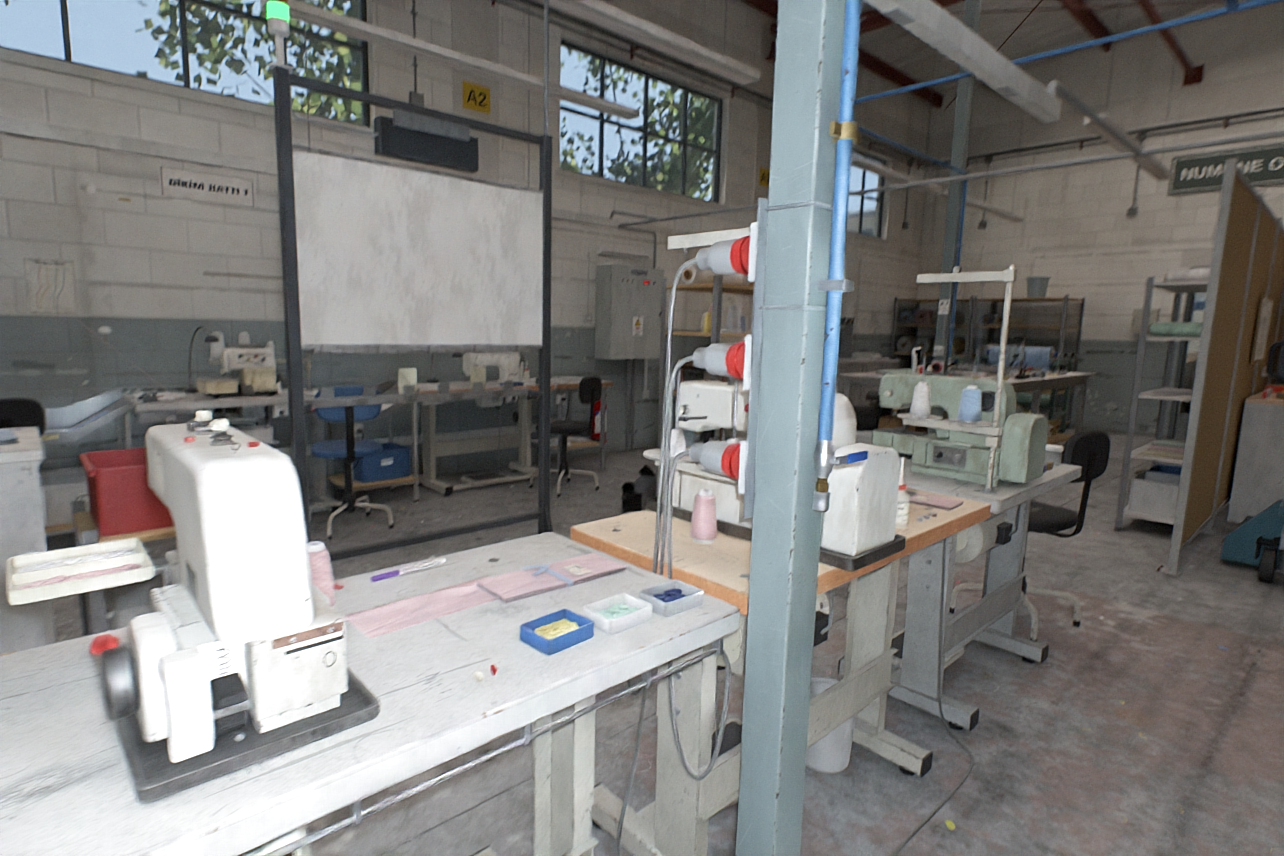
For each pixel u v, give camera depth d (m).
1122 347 8.703
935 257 10.351
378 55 4.721
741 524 1.525
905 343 10.028
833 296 0.981
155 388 4.083
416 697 0.838
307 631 0.750
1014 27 8.133
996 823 1.711
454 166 2.635
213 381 3.790
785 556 1.042
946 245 4.884
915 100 9.850
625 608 1.084
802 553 1.052
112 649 0.699
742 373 1.091
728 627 1.112
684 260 7.017
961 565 3.621
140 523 2.011
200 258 4.158
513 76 4.274
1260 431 4.496
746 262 1.064
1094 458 2.650
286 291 2.267
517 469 5.586
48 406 3.761
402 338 2.566
